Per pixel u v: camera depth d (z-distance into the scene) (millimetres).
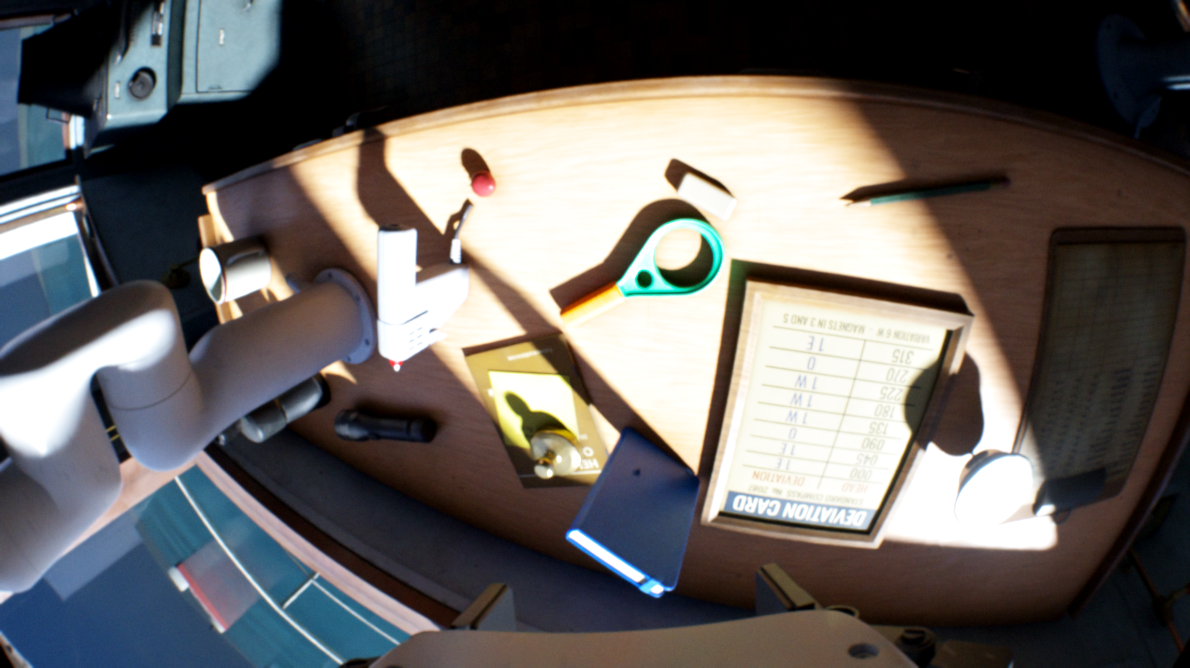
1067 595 277
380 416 513
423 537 517
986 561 317
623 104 318
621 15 1069
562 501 471
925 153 251
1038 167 214
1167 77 326
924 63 834
